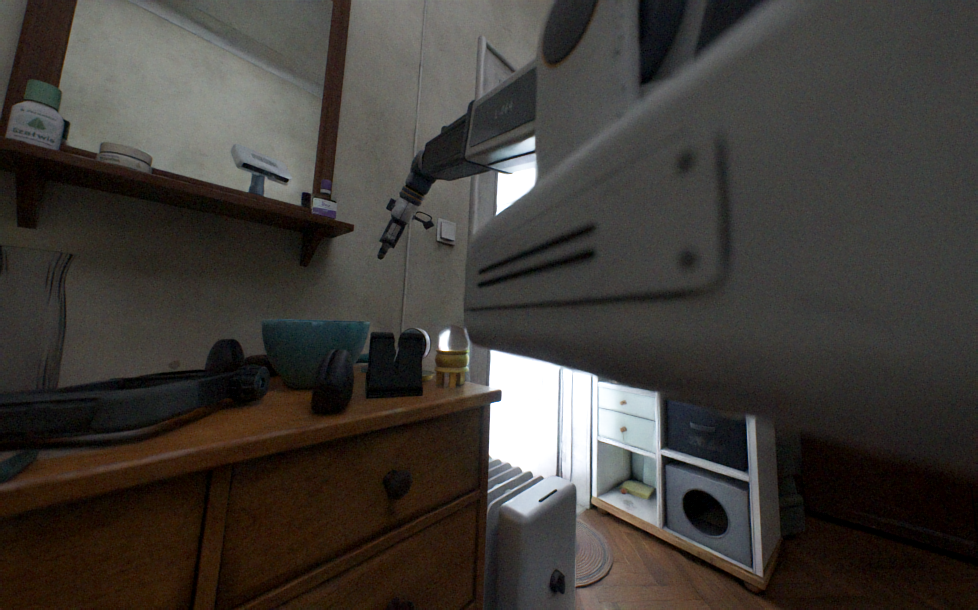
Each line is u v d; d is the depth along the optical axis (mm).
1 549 246
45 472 258
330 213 792
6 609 247
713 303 65
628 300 86
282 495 382
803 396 53
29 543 255
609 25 182
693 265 68
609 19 182
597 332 97
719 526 1569
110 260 592
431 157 674
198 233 682
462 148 491
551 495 791
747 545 1327
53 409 298
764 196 58
